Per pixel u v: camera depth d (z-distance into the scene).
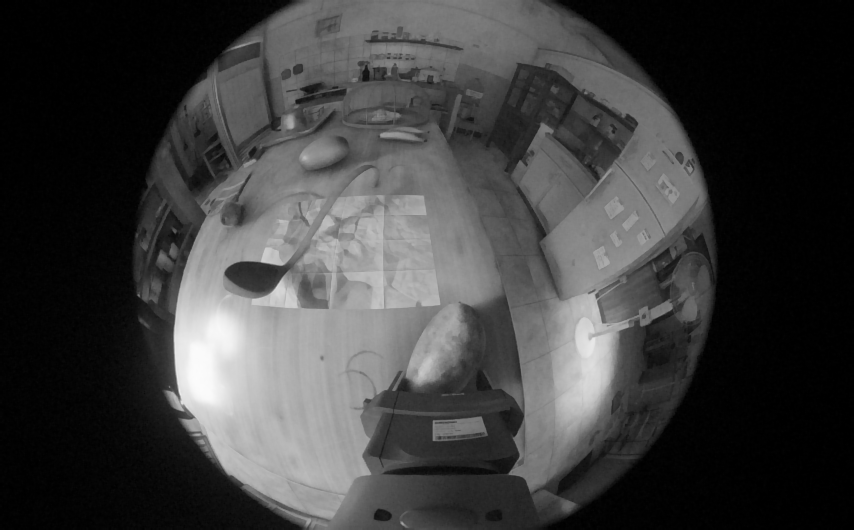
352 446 0.116
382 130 0.466
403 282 0.234
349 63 1.047
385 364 0.181
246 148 1.036
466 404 0.089
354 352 0.181
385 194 0.309
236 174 0.303
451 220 0.301
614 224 0.583
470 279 0.252
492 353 0.204
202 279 0.149
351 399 0.151
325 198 0.285
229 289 0.108
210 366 0.088
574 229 0.915
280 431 0.095
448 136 1.957
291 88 1.045
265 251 0.215
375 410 0.085
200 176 0.986
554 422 0.645
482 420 0.072
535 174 1.366
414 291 0.230
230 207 0.187
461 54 1.092
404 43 0.912
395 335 0.200
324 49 0.692
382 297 0.219
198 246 0.170
